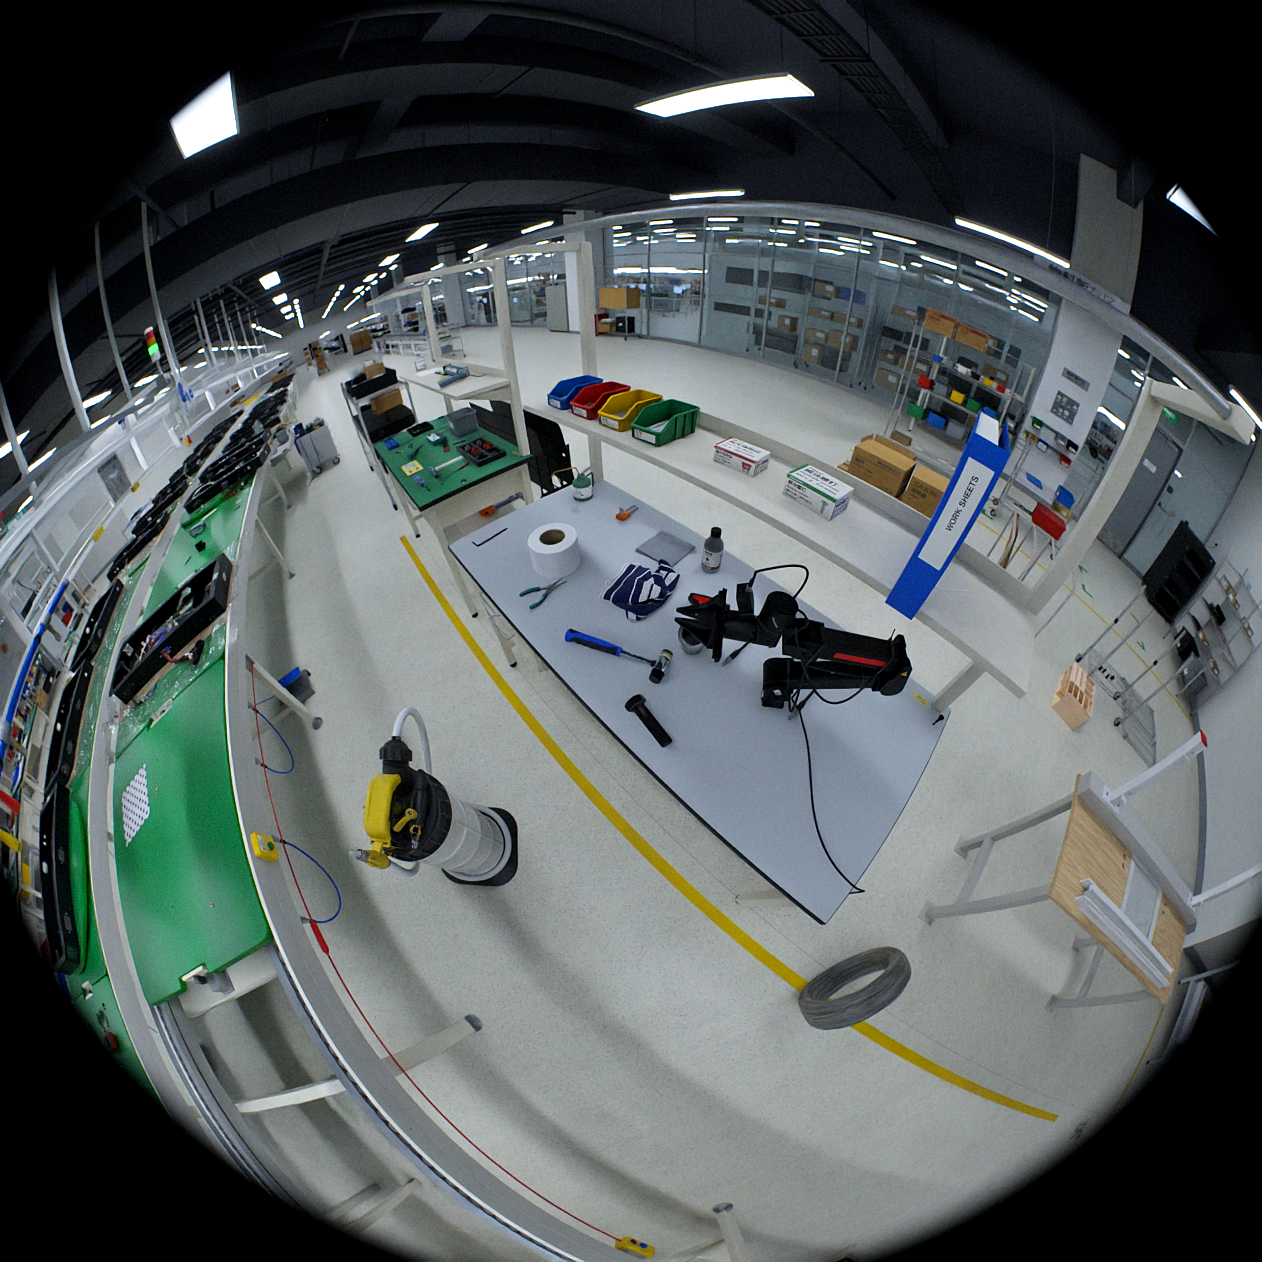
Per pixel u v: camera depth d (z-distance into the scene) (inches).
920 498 83.61
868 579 24.41
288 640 78.36
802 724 34.46
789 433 153.70
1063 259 38.53
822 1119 19.55
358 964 35.47
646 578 45.33
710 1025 34.64
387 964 36.83
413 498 60.46
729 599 45.21
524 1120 21.52
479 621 82.96
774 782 31.15
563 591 46.00
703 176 153.17
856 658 28.26
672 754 33.13
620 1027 34.71
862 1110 18.97
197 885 16.74
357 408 84.36
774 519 28.15
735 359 254.61
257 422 139.17
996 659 19.32
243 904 17.84
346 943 37.42
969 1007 27.24
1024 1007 22.07
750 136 97.94
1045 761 55.46
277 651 75.85
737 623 28.61
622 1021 35.39
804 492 28.54
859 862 25.77
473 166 88.30
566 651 40.34
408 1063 16.74
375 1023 28.85
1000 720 63.91
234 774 26.96
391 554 99.51
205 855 19.46
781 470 33.32
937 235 7.53
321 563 98.55
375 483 130.47
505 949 41.96
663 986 39.24
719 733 34.39
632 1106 25.00
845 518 28.55
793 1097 23.93
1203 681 42.49
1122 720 53.36
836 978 36.25
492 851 47.23
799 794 30.29
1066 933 28.70
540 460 78.70
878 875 47.81
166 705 30.58
